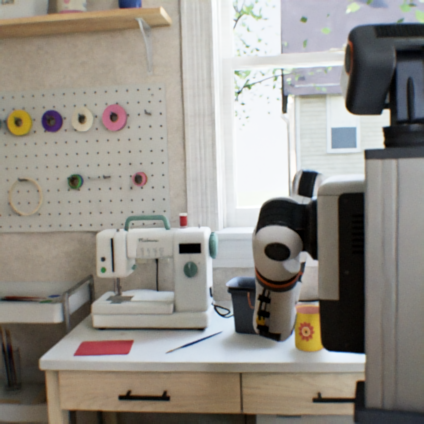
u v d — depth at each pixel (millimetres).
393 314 770
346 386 1428
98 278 2115
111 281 2110
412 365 767
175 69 2009
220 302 2016
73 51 2043
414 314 760
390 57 880
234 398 1464
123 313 1720
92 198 2065
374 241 766
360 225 868
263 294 1112
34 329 2163
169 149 2038
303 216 993
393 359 777
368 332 780
